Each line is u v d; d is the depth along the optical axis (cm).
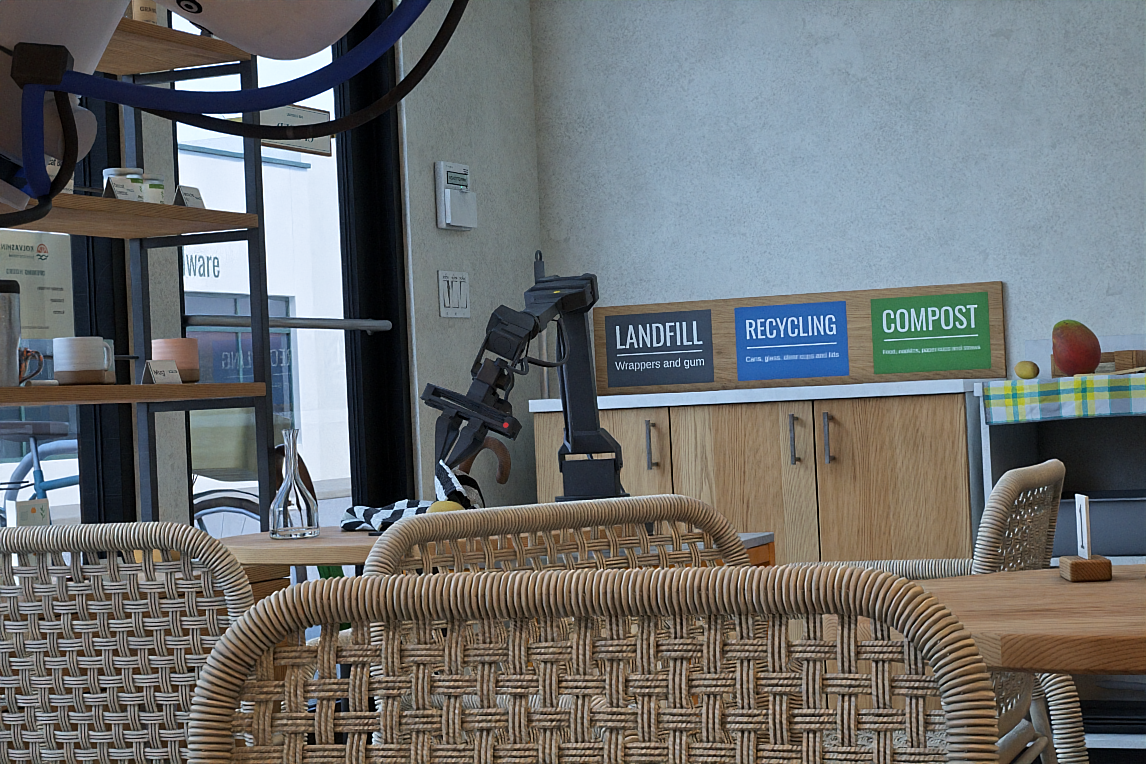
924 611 130.3
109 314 438.7
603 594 137.7
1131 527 505.7
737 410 548.1
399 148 548.4
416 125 552.8
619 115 606.8
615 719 137.0
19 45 71.3
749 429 546.9
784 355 586.7
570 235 612.6
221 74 425.1
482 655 140.4
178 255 459.3
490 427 331.7
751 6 591.9
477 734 139.6
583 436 371.6
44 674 245.6
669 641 136.9
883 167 578.0
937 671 129.9
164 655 242.1
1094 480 556.1
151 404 431.6
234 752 142.7
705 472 551.4
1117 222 554.7
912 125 575.0
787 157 588.2
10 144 73.0
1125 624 153.8
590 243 610.3
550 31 614.7
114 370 400.1
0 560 363.3
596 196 609.5
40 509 375.1
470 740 226.2
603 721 137.5
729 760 134.3
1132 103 553.2
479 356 334.0
